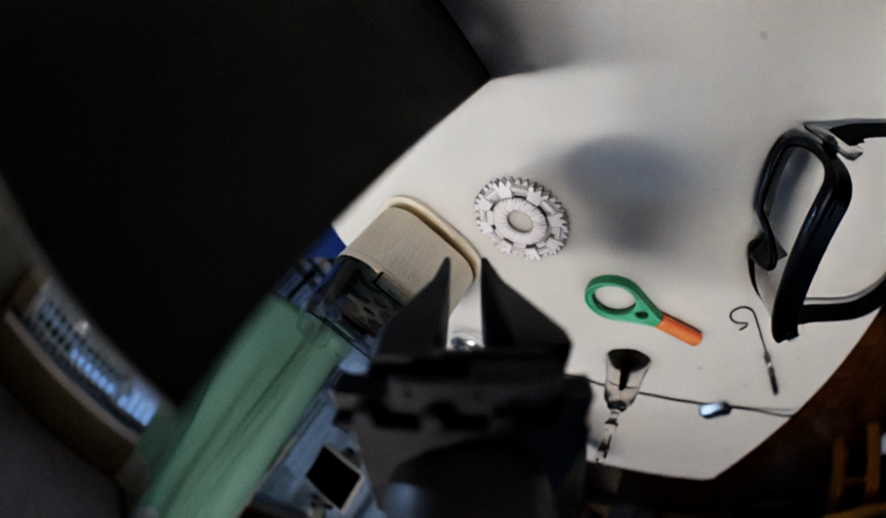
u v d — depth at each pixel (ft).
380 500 0.334
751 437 1.086
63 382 3.419
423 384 0.270
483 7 0.590
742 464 5.522
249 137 0.170
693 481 8.055
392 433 0.273
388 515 0.236
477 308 1.503
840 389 2.277
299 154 0.202
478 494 0.223
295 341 5.991
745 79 0.391
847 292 0.423
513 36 0.614
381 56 0.321
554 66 0.621
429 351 0.313
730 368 0.900
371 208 1.365
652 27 0.444
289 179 0.191
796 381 0.709
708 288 0.768
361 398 0.280
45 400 2.900
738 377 0.901
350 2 0.298
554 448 0.282
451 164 0.983
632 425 1.621
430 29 0.473
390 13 0.371
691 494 9.464
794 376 0.706
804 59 0.266
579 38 0.545
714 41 0.385
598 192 0.790
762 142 0.444
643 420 1.512
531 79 0.672
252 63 0.178
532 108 0.725
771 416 0.902
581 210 0.858
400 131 0.311
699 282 0.776
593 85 0.606
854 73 0.183
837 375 2.259
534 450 0.282
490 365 0.300
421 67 0.396
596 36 0.523
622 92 0.580
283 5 0.210
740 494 7.272
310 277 9.425
